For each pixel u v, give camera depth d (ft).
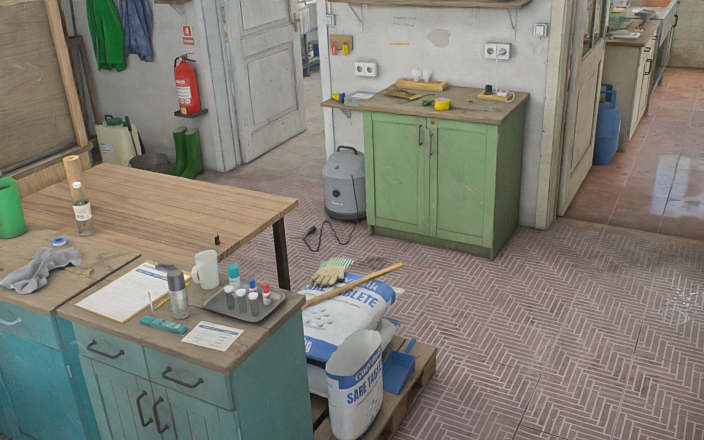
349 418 7.891
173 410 6.790
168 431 6.951
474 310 11.526
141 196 10.013
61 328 7.240
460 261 13.058
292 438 7.367
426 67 13.942
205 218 9.214
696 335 10.610
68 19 18.486
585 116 15.038
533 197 13.940
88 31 18.297
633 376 9.806
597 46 14.798
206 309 6.805
